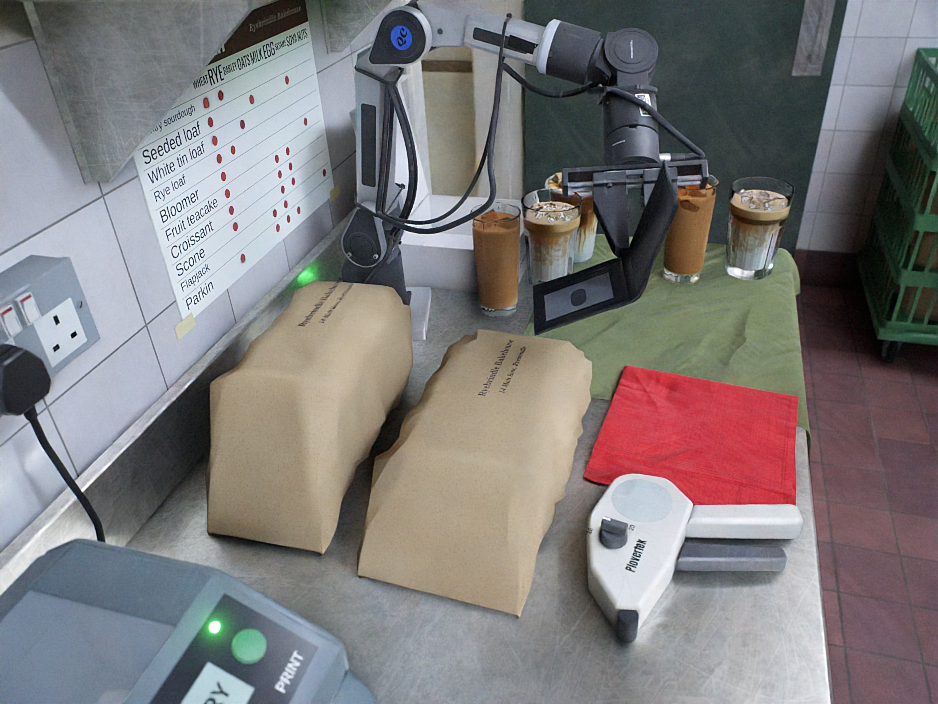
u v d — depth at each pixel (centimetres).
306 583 73.8
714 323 109.0
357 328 83.8
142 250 82.2
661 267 123.9
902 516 195.1
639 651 65.9
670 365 101.0
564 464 77.3
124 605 50.8
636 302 115.0
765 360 100.8
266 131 102.0
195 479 87.0
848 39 246.4
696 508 75.3
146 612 50.2
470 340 90.0
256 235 102.8
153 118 67.9
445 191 287.3
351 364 79.3
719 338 105.8
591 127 238.1
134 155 78.9
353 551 76.9
